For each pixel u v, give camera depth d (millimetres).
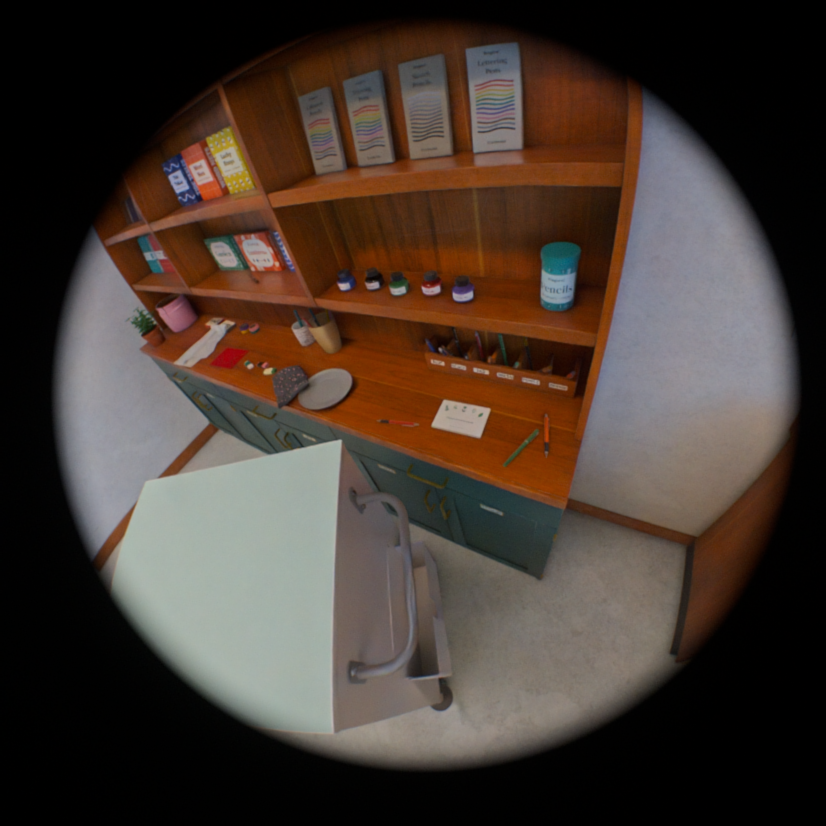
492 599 1361
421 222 833
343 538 572
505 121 557
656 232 617
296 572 504
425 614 962
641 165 547
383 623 660
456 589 1418
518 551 1186
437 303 814
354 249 1004
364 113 662
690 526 1225
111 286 1625
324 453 664
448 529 1362
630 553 1362
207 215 901
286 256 1121
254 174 708
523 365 971
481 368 1012
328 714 360
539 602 1314
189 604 488
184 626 462
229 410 1755
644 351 820
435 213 798
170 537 587
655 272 673
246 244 1175
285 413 1276
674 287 674
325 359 1296
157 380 1993
